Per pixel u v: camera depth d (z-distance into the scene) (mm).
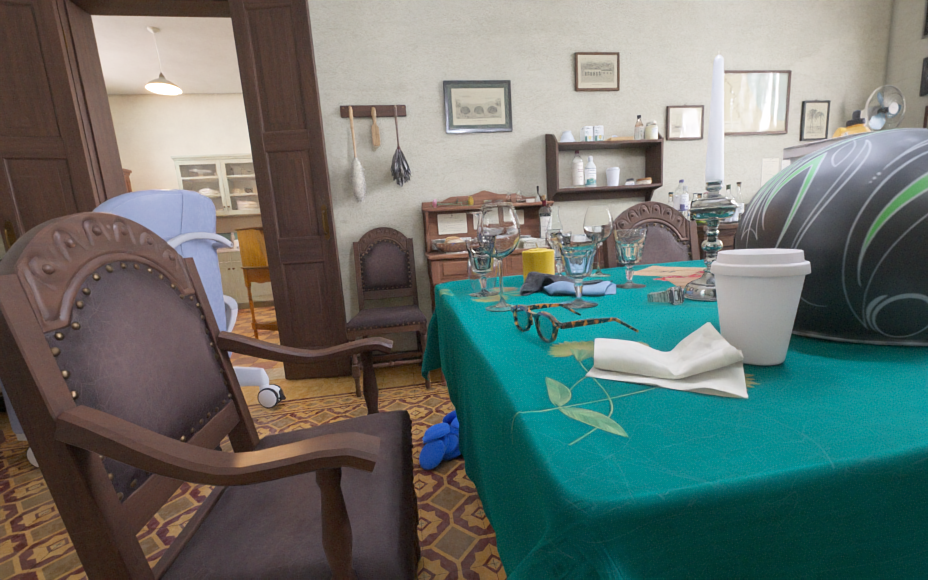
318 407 2126
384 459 768
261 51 2255
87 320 546
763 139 2959
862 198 429
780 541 248
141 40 4086
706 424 314
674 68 2759
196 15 2429
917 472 259
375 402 989
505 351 528
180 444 494
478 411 487
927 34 2787
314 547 559
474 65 2532
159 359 650
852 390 354
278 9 2223
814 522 249
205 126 5650
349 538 506
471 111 2558
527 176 2700
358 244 2516
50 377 473
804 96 2962
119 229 652
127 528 523
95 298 567
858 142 469
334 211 2524
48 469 473
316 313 2508
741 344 430
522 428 317
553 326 538
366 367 972
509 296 973
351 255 2583
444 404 2059
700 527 235
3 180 2107
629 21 2656
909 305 429
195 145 5665
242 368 2151
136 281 648
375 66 2435
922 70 2825
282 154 2353
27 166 2136
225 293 5563
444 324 937
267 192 2384
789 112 2961
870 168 434
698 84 2807
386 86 2463
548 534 248
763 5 2799
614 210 2844
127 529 523
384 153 2521
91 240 590
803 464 255
